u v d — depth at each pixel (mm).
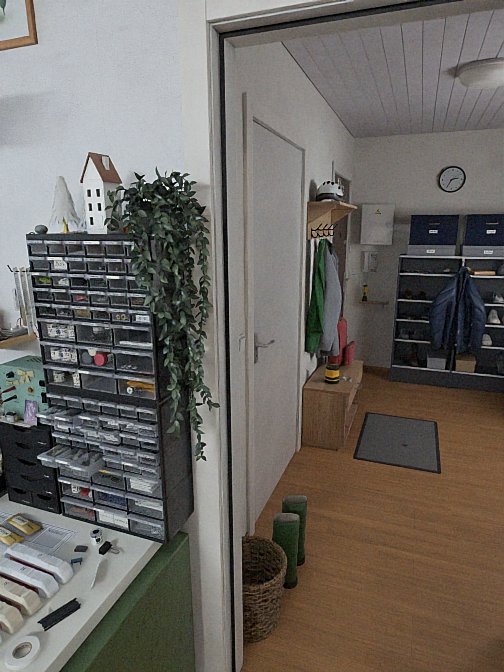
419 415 3759
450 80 2665
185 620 1325
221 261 1152
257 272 2085
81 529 1256
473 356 4409
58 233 1161
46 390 1212
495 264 4232
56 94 1172
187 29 997
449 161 4180
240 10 949
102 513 1266
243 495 2159
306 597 1919
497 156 4039
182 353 1183
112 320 1082
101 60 1105
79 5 1091
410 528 2356
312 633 1750
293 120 2420
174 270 966
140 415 1131
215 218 1100
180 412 1200
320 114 3001
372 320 4787
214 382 1196
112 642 978
